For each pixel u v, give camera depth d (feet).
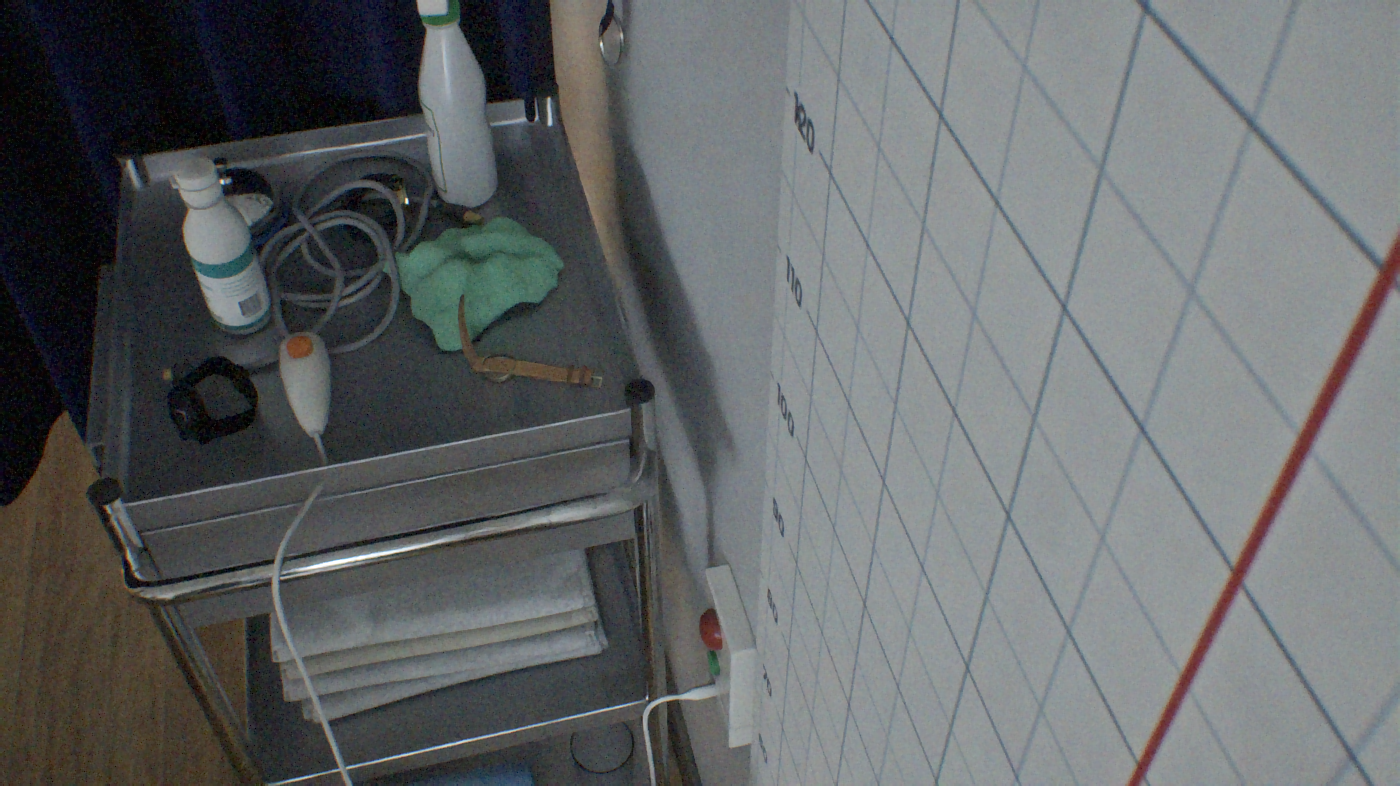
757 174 2.515
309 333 3.377
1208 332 1.065
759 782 3.669
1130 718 1.331
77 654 5.992
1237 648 1.109
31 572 6.299
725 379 3.196
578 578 4.193
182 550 3.193
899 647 2.087
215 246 3.310
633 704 4.217
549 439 3.233
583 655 4.387
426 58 3.587
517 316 3.574
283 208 3.824
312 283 3.669
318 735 4.235
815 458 2.391
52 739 5.706
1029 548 1.504
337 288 3.571
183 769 5.607
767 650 3.191
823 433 2.304
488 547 3.473
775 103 2.297
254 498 3.126
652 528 3.569
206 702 3.632
